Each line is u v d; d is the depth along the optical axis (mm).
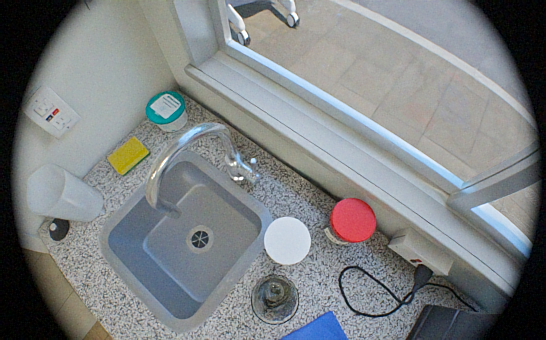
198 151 618
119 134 631
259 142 643
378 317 475
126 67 527
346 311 481
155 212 646
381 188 425
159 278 577
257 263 517
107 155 612
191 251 660
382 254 525
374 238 539
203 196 721
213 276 636
